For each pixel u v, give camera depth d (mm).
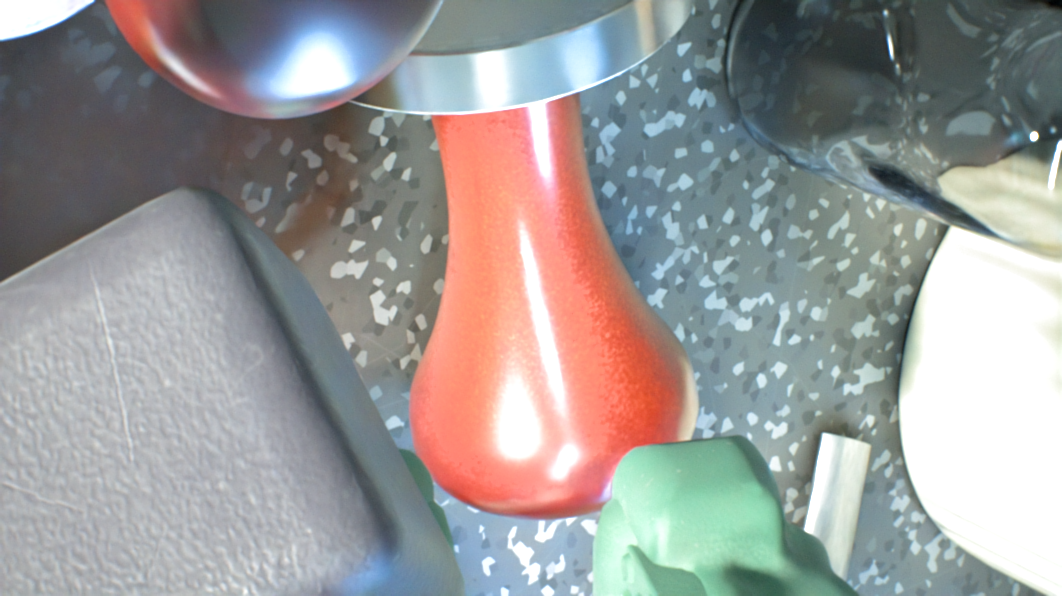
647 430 437
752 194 498
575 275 429
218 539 149
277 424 150
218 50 321
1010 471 512
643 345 439
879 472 537
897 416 536
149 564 149
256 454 150
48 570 150
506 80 389
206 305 152
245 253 154
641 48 396
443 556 163
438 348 441
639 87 476
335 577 149
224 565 149
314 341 156
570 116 419
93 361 152
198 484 150
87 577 150
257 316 152
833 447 520
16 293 154
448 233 461
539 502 436
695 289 496
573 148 422
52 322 153
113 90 416
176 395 151
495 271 427
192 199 154
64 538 150
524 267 426
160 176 425
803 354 516
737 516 291
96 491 151
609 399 434
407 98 392
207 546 149
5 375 153
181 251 153
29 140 410
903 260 525
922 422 528
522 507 437
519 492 436
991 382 513
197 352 152
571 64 390
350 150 444
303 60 327
